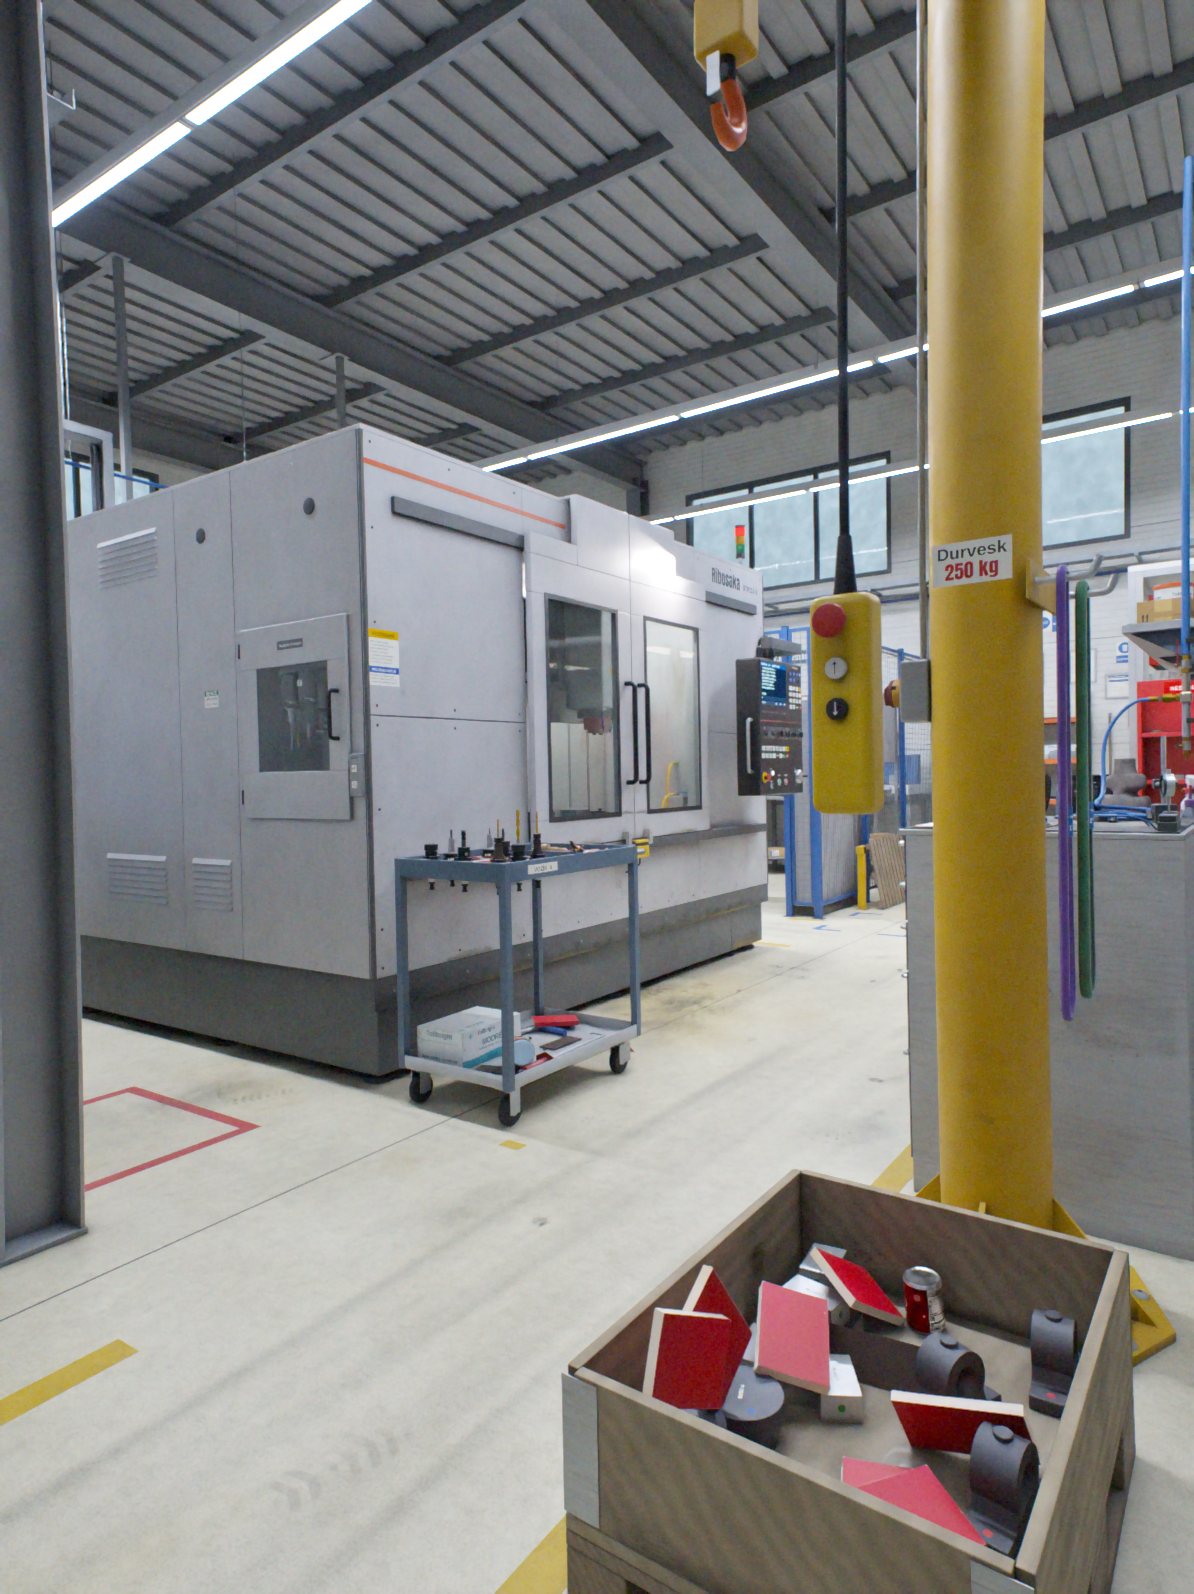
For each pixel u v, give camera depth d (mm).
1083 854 2086
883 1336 1724
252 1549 1472
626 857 3669
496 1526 1500
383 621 3567
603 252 7396
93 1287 2232
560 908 4439
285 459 3738
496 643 4087
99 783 4621
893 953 5964
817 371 6549
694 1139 3014
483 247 7233
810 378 6591
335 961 3639
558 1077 3653
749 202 5963
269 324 7430
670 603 5162
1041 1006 2038
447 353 8996
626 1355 1430
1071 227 7222
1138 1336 1931
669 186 6544
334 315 7999
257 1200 2656
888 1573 1072
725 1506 1188
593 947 4653
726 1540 1189
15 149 2488
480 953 3999
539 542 4236
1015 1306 1723
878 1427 1492
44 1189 2512
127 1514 1551
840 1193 1907
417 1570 1424
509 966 3099
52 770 2531
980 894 2029
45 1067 2513
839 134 946
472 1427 1721
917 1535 1051
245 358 9126
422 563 3734
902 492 10085
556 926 4413
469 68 5498
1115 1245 2327
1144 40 5460
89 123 5875
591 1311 2072
